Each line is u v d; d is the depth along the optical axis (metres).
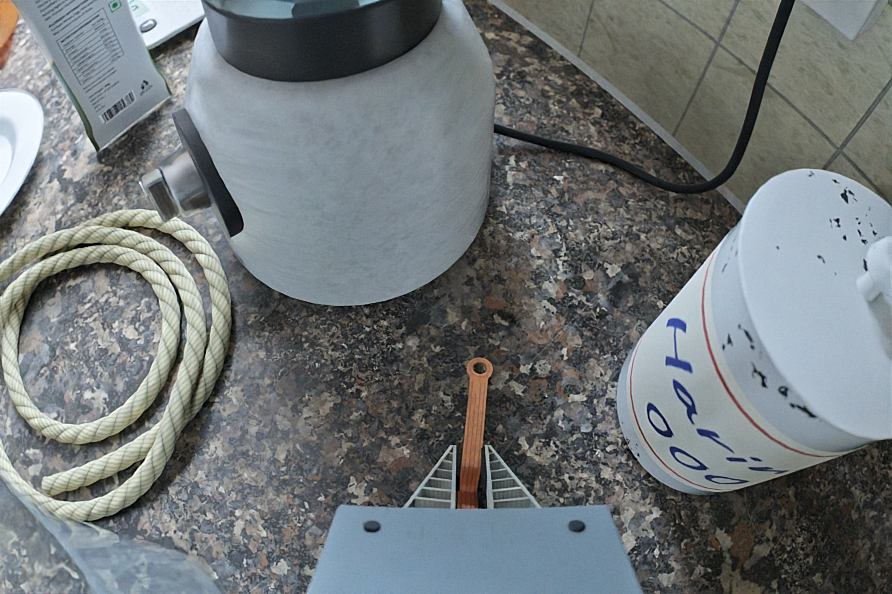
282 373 0.314
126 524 0.269
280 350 0.320
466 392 0.314
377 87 0.214
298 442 0.298
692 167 0.390
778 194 0.191
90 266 0.339
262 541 0.273
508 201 0.369
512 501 0.234
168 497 0.279
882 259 0.153
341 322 0.329
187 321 0.314
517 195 0.372
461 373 0.318
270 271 0.302
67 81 0.306
